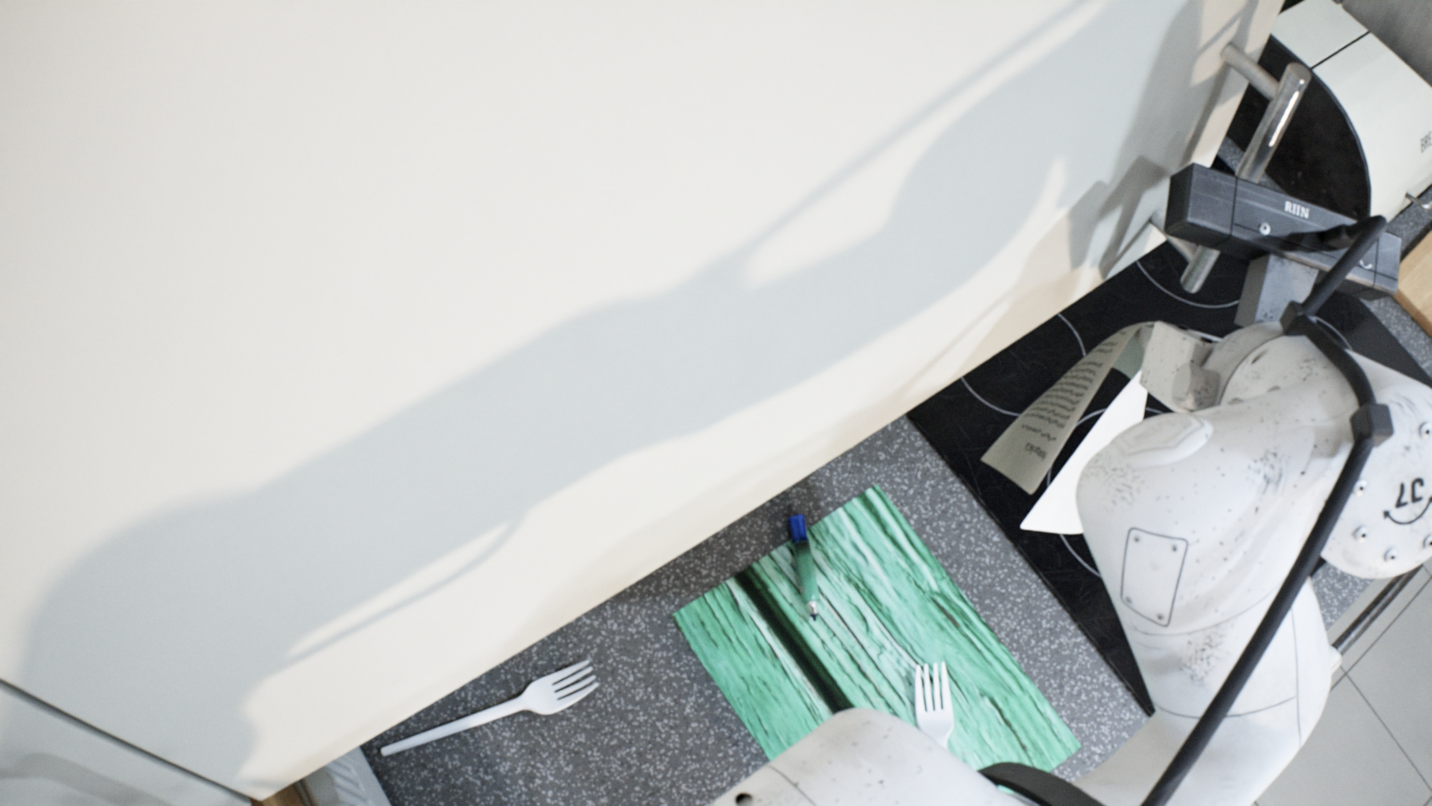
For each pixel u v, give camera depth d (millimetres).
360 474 321
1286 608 308
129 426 246
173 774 401
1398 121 1142
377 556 364
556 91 248
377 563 368
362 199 239
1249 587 335
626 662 1021
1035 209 460
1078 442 1103
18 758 322
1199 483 334
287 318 253
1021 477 661
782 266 372
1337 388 345
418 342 290
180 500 279
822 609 1037
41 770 337
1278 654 340
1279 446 333
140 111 185
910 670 1003
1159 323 511
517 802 959
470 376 317
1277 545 334
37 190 182
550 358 334
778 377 438
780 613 1037
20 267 192
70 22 161
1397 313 1170
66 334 212
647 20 247
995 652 1006
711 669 1014
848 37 294
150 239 209
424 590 403
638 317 345
